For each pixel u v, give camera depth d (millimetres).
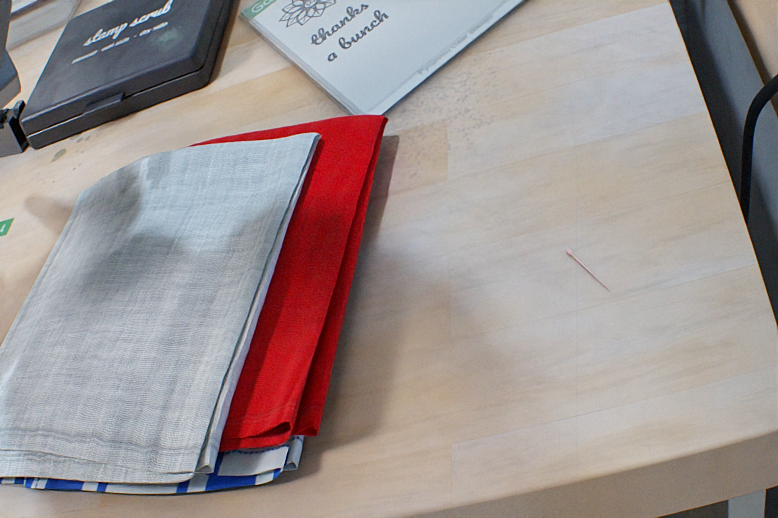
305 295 369
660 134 385
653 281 334
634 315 327
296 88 509
